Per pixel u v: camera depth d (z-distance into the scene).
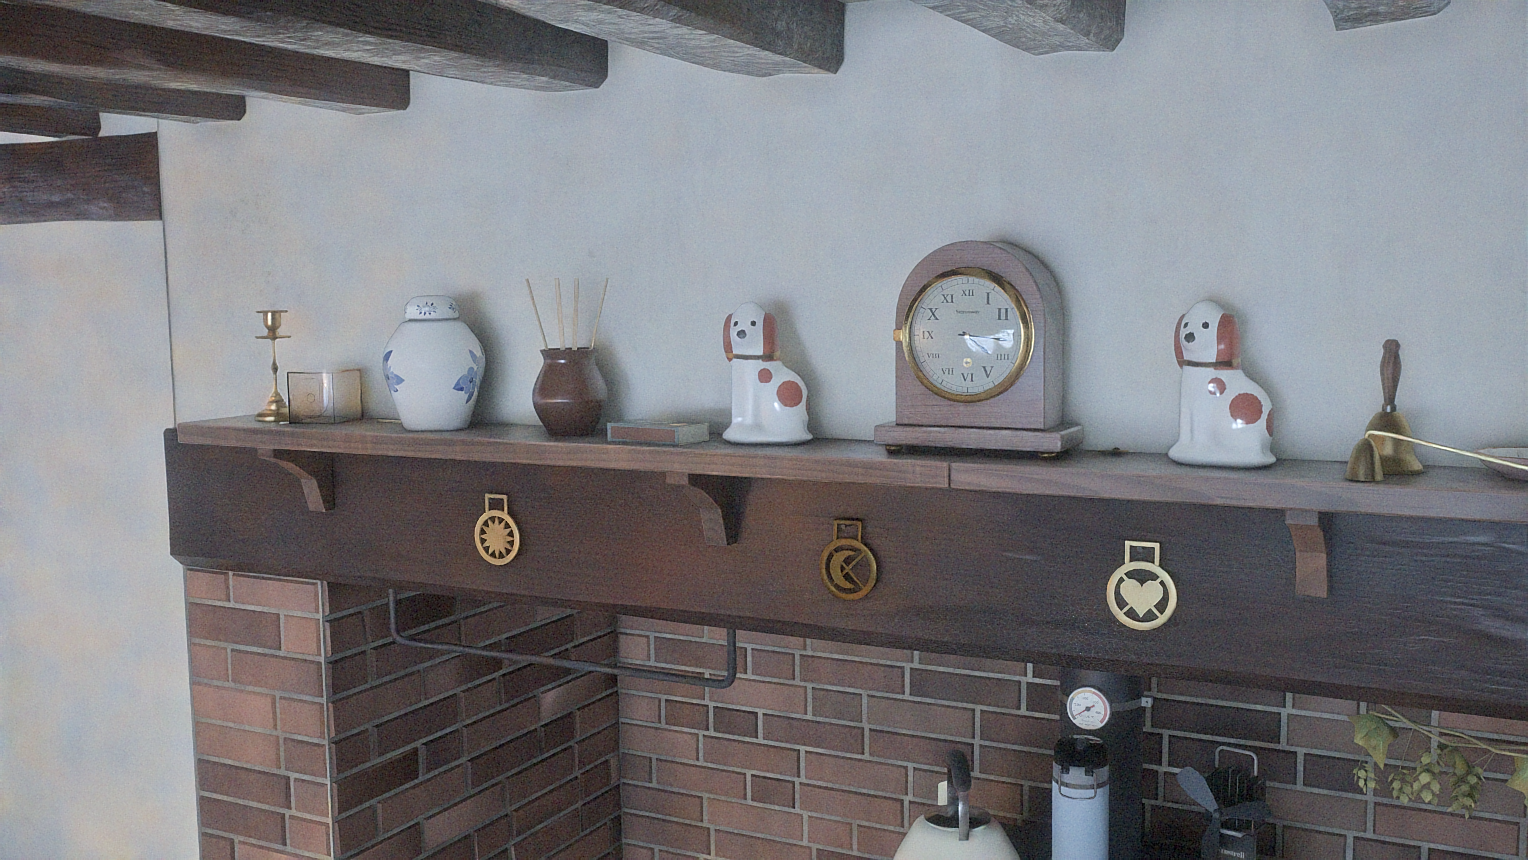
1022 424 1.605
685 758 2.995
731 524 1.877
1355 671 1.549
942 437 1.638
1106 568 1.662
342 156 2.166
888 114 1.758
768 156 1.838
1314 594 1.539
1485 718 2.283
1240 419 1.502
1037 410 1.596
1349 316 1.540
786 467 1.679
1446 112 1.477
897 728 2.767
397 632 2.343
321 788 2.321
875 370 1.801
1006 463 1.570
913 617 1.783
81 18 1.615
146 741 2.504
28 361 2.544
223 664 2.396
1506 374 1.477
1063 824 2.065
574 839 2.941
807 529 1.836
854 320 1.807
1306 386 1.568
